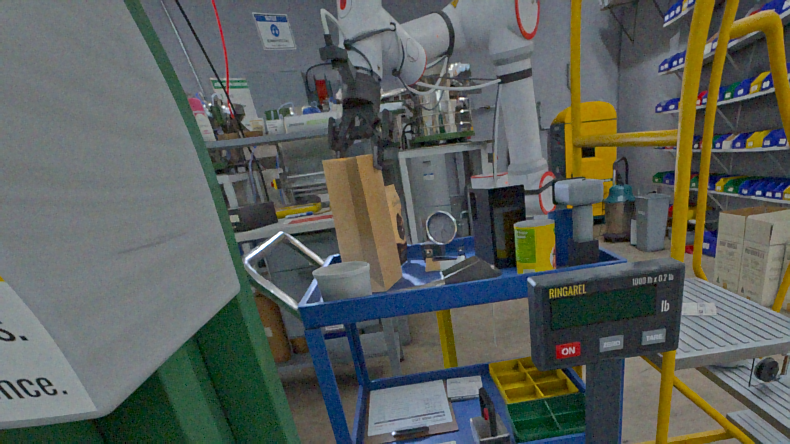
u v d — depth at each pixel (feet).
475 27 4.093
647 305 2.381
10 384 0.578
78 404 0.597
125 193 0.737
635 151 21.351
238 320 2.019
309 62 19.852
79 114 0.702
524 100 4.327
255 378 2.144
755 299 11.121
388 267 3.454
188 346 1.961
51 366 0.573
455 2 4.120
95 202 0.669
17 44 0.664
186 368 1.450
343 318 2.947
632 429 7.158
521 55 4.110
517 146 4.562
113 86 0.797
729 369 4.870
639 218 16.581
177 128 0.955
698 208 4.604
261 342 2.166
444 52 4.136
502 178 4.921
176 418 1.368
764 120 13.722
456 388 4.710
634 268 2.314
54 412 0.598
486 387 4.696
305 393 9.468
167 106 0.940
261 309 8.711
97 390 0.602
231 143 7.551
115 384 0.633
